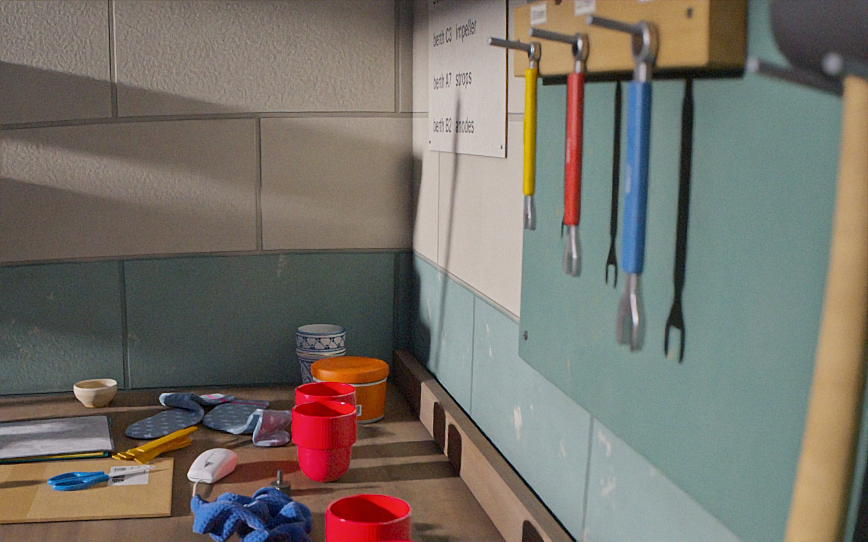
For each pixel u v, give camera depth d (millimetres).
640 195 671
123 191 1685
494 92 1187
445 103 1431
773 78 442
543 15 846
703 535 745
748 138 589
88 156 1659
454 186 1432
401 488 1341
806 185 531
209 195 1699
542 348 1030
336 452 1334
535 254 1030
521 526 1109
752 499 626
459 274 1441
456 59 1348
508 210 1186
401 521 993
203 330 1783
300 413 1370
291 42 1615
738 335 630
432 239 1595
